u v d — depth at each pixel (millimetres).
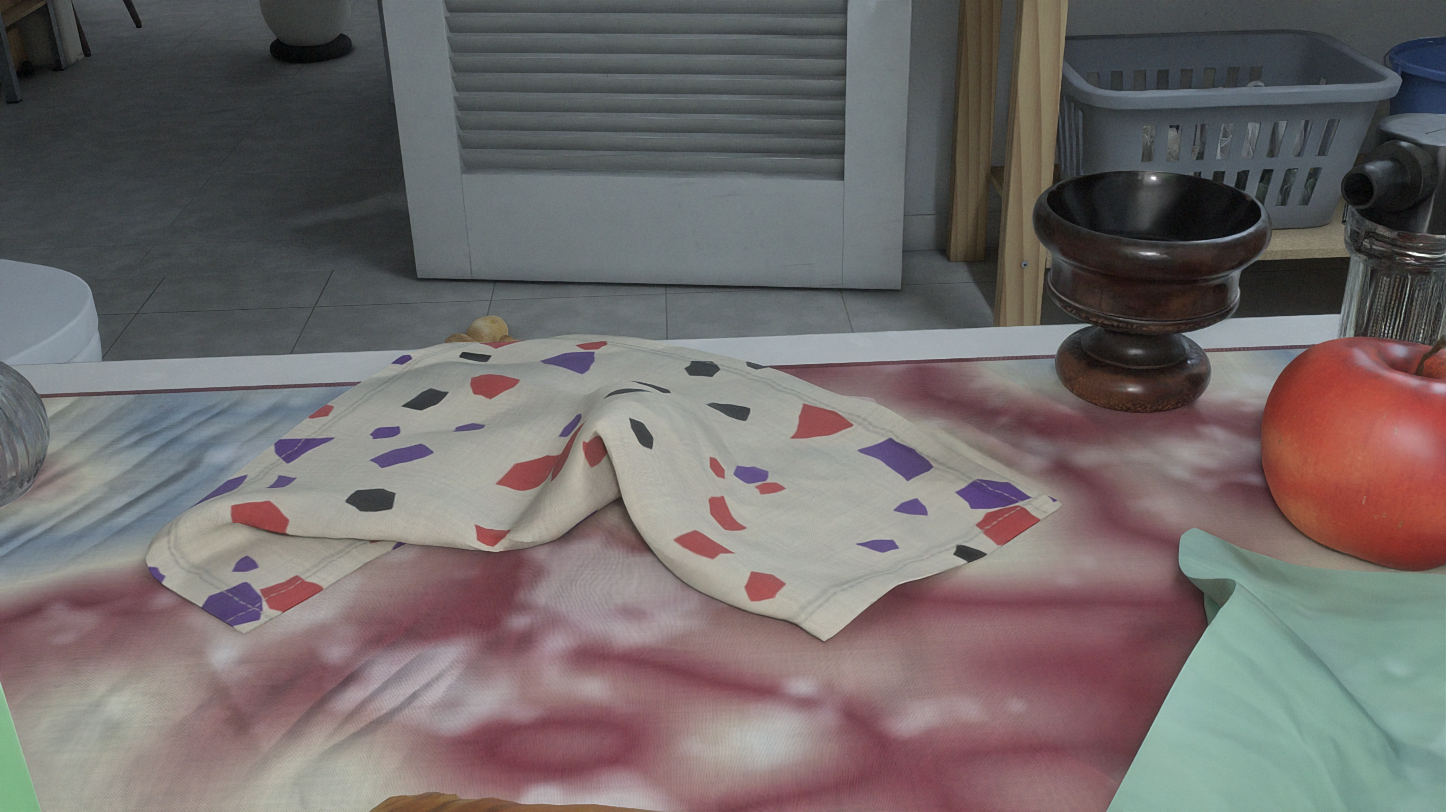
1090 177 500
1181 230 495
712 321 2624
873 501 436
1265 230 454
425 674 369
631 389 446
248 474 458
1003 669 366
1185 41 2638
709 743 344
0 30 3922
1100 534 421
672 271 2747
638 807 325
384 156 3524
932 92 2768
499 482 445
